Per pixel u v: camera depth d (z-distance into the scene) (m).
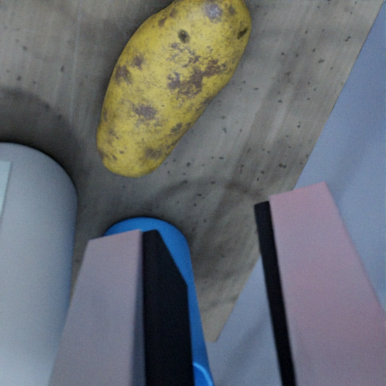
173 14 0.297
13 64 0.328
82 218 0.383
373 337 0.059
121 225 0.378
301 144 0.375
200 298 0.430
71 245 0.337
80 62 0.332
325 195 0.078
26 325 0.266
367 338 0.059
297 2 0.332
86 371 0.062
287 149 0.376
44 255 0.304
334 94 0.361
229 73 0.313
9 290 0.274
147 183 0.375
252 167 0.379
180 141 0.364
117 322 0.068
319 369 0.057
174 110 0.310
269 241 0.075
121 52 0.332
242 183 0.384
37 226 0.313
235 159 0.374
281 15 0.334
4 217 0.305
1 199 0.312
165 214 0.389
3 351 0.249
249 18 0.307
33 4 0.313
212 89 0.312
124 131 0.312
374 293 0.064
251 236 0.406
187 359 0.075
